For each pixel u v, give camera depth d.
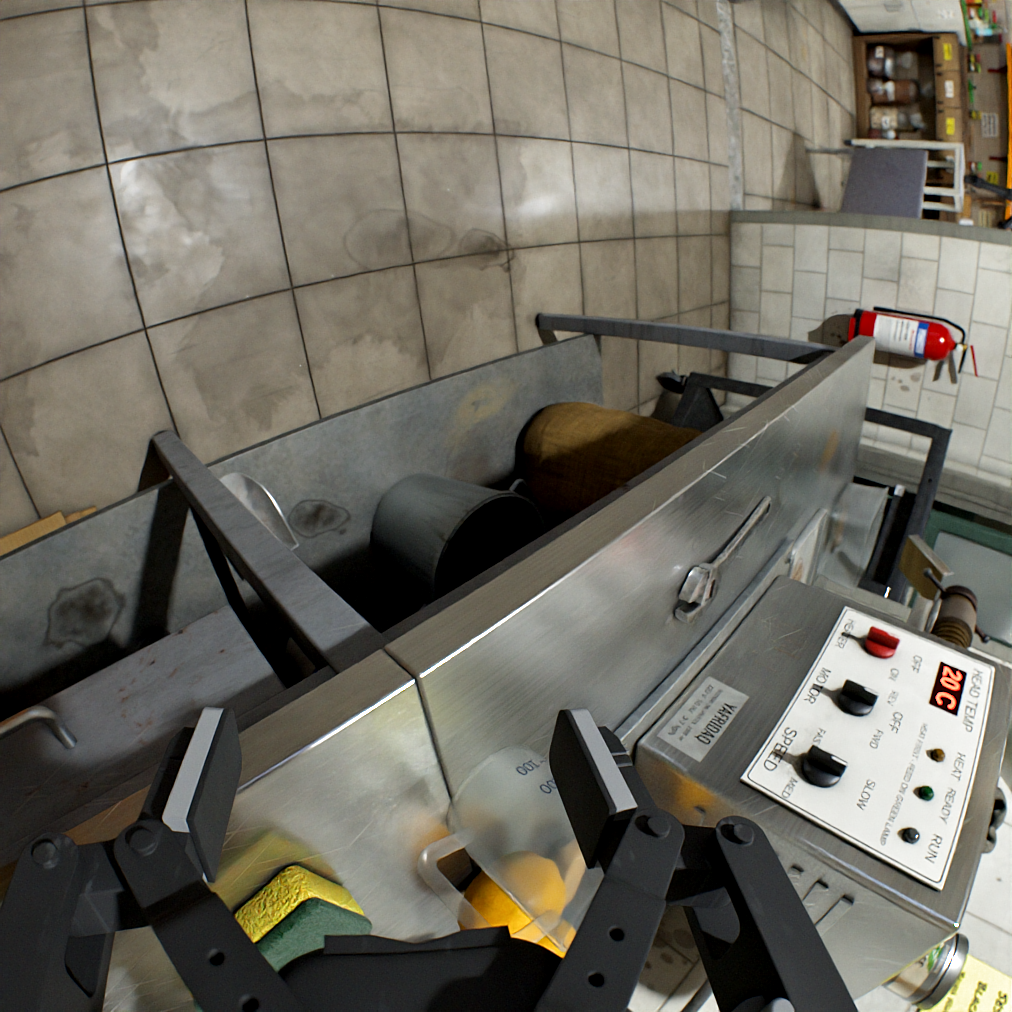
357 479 0.983
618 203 1.509
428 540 0.880
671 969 0.558
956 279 1.414
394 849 0.293
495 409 1.163
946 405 1.624
